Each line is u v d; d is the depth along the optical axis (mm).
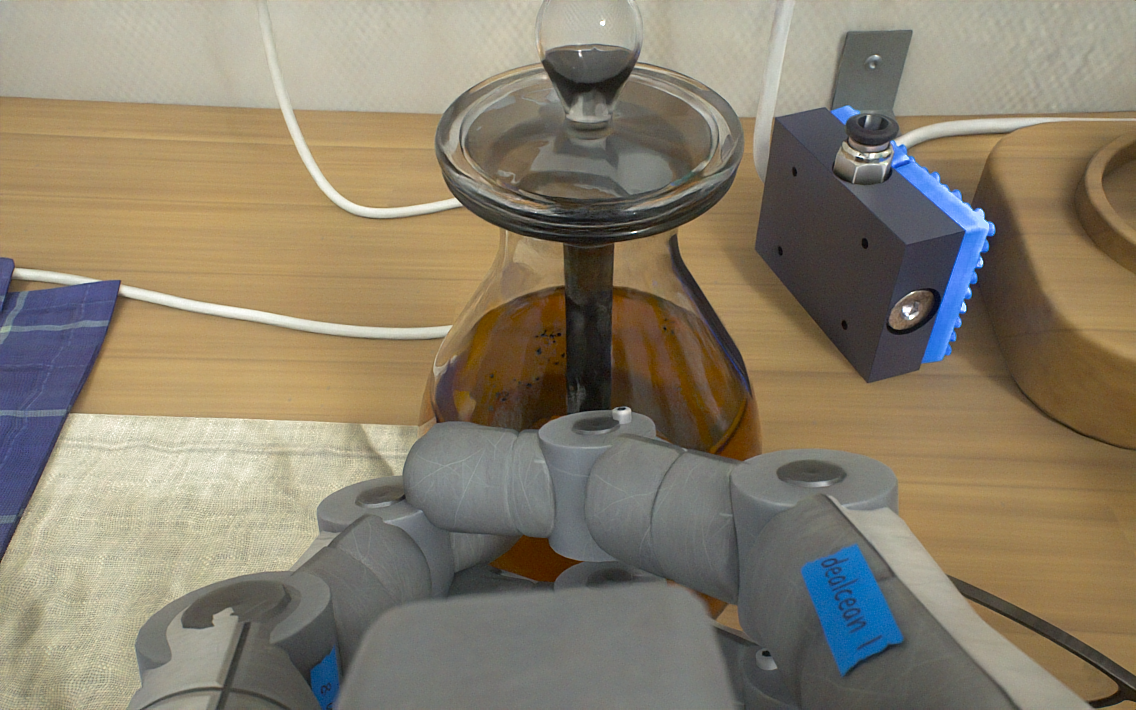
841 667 76
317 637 107
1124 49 389
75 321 310
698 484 112
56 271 332
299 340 306
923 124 399
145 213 357
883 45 386
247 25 395
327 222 353
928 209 267
